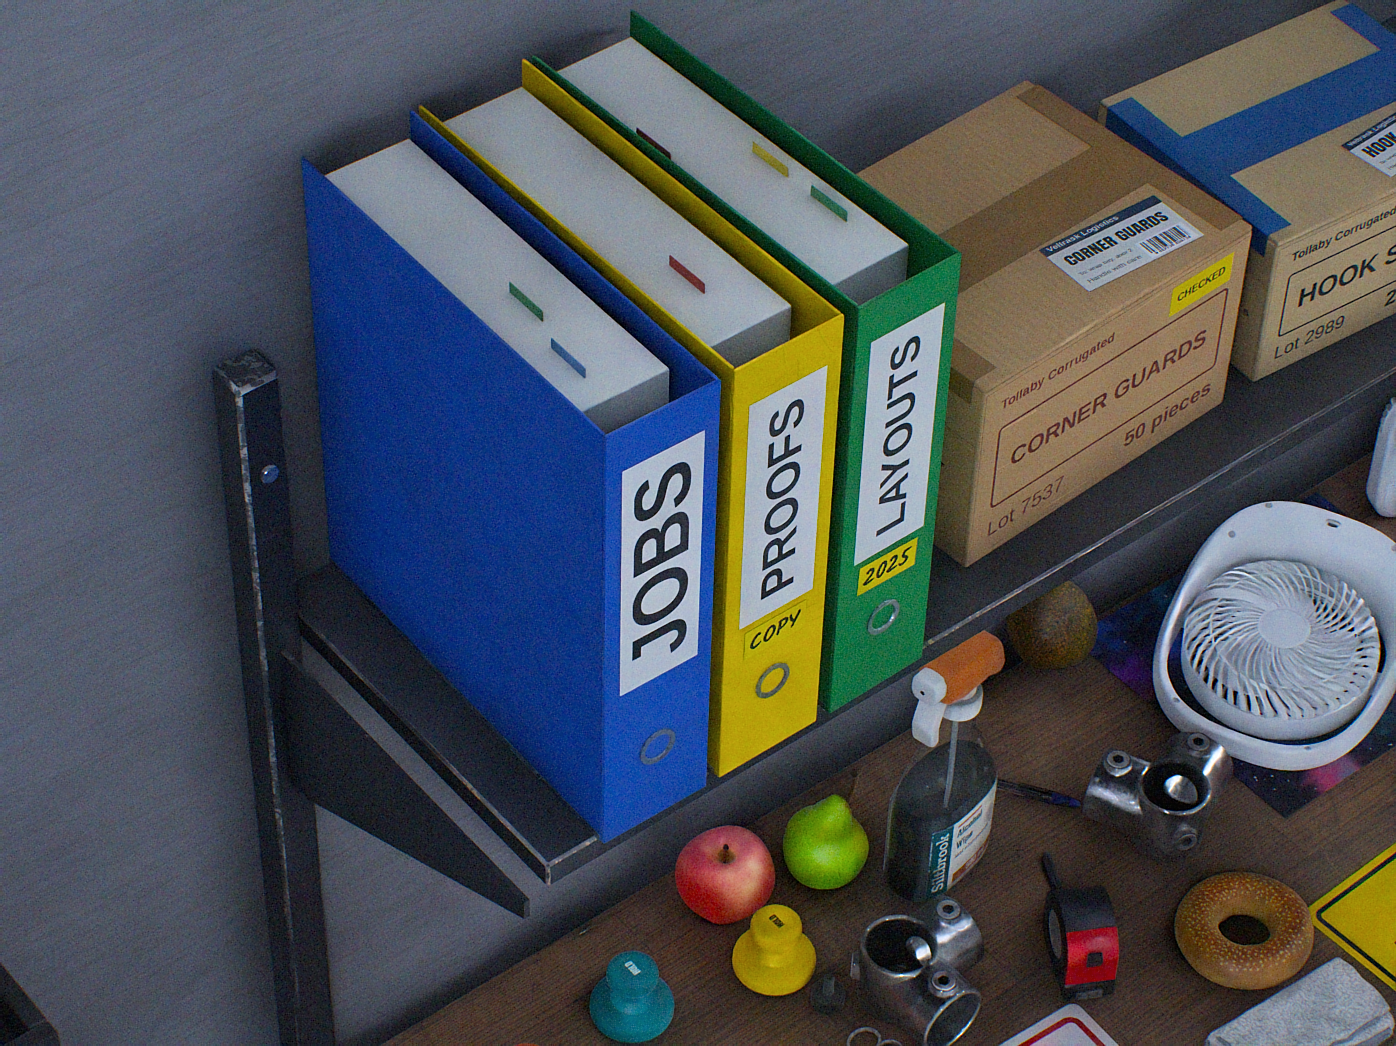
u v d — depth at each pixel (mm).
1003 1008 2518
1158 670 2725
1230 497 2888
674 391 1822
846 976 2536
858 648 2023
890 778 2677
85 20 1775
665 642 1886
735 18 2111
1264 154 2247
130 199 1869
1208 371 2211
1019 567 2137
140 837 2198
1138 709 2735
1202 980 2540
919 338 1876
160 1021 2328
